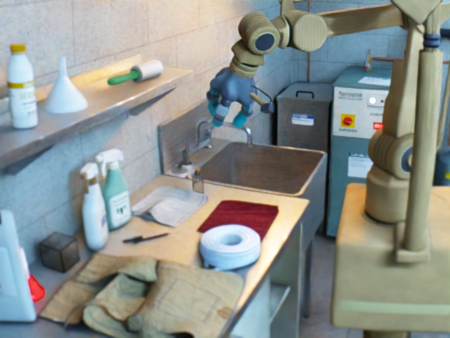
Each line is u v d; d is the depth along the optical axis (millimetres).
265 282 1378
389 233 1178
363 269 1134
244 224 1527
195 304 1066
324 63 3463
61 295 1088
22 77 1051
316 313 2231
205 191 1766
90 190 1343
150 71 1536
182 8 2066
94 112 1212
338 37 3416
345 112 2823
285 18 1094
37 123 1104
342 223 1244
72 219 1414
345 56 3411
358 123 2803
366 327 1148
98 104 1280
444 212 1265
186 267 1190
